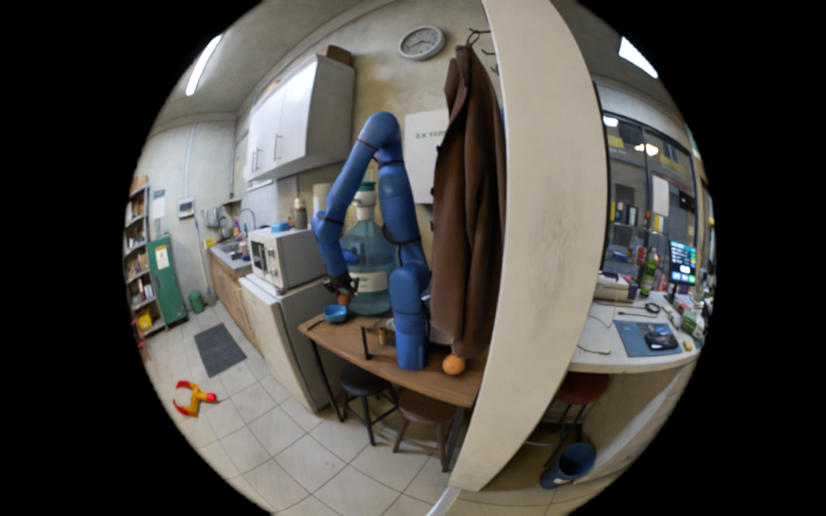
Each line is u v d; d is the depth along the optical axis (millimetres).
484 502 486
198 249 1982
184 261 1748
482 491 565
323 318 934
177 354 965
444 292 483
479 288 458
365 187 902
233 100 1588
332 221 565
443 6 627
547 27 173
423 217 1023
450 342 730
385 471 728
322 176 1286
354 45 948
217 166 2043
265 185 1724
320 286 1094
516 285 338
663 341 261
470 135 388
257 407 950
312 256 1074
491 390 402
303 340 1000
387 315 993
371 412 1157
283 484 445
